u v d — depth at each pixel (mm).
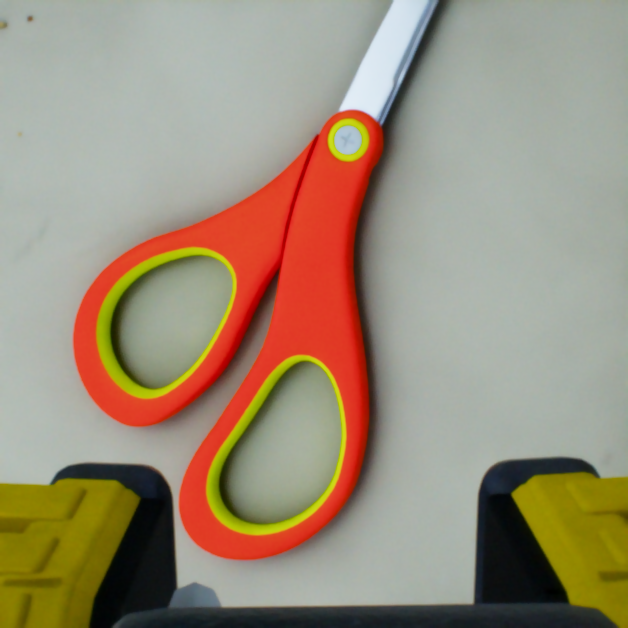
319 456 292
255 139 293
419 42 277
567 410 276
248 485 297
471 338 281
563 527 130
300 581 295
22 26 308
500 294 278
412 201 283
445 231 281
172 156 298
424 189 282
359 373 281
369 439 288
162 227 300
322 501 285
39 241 309
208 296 298
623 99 269
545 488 138
